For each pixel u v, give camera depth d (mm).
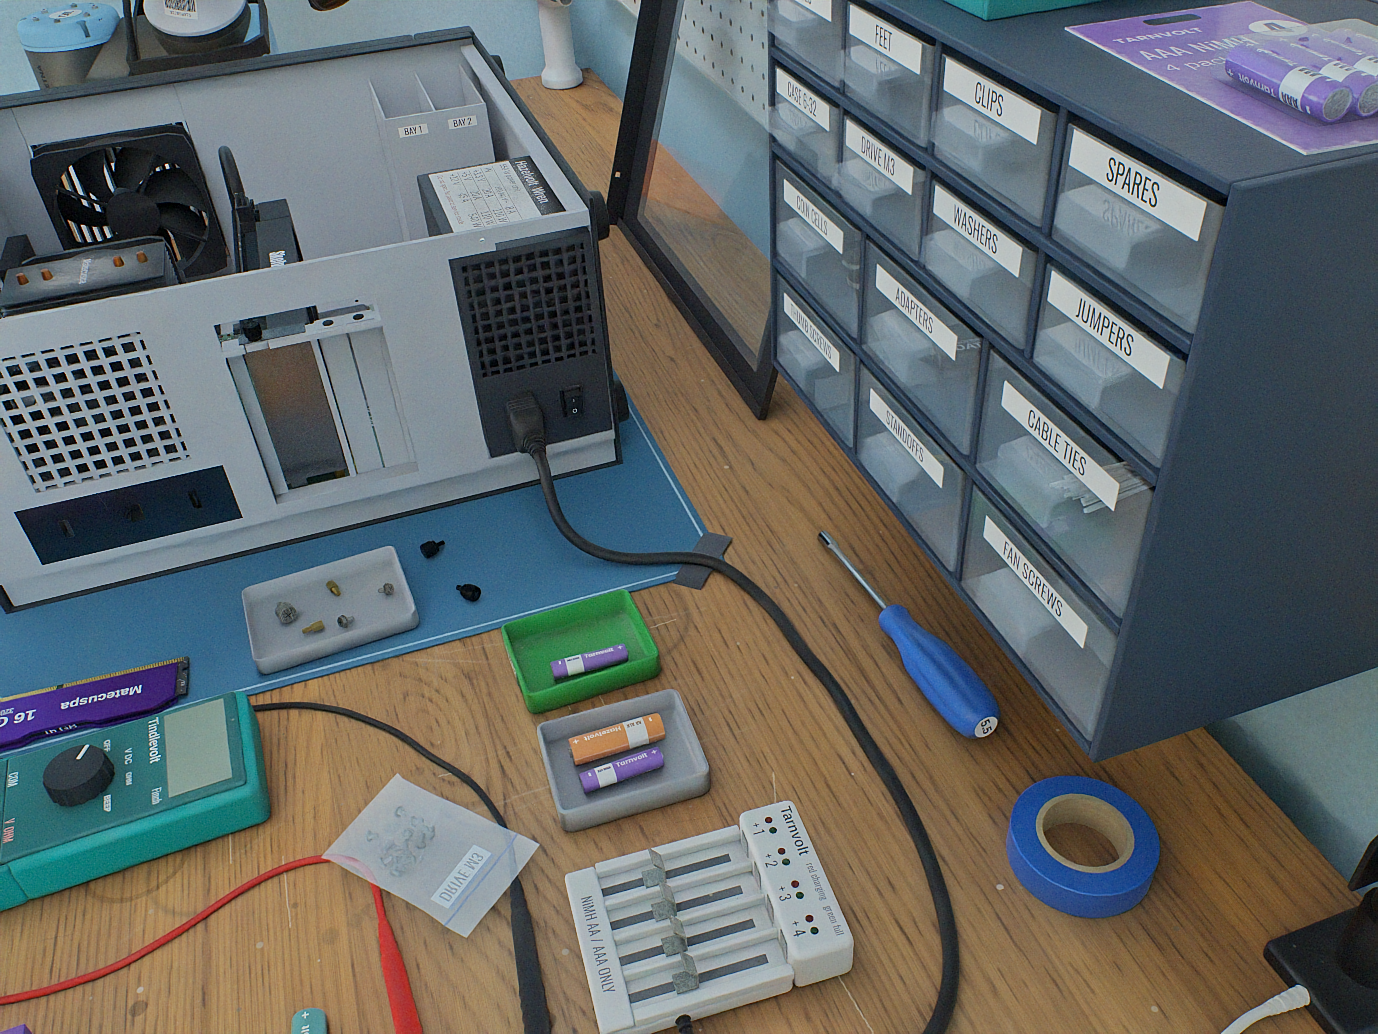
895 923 522
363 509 765
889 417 531
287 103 948
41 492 679
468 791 593
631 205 1098
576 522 760
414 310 691
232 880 559
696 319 959
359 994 509
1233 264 305
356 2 1415
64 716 637
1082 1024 481
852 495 771
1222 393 333
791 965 491
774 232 616
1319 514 385
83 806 559
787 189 581
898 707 623
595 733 596
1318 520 387
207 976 519
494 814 577
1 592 710
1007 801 571
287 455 735
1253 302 315
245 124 947
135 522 711
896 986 498
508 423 751
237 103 936
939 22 413
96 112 906
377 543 754
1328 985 476
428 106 915
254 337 670
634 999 487
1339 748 552
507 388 744
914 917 524
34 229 940
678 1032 487
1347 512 390
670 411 863
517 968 505
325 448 741
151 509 709
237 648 683
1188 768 581
